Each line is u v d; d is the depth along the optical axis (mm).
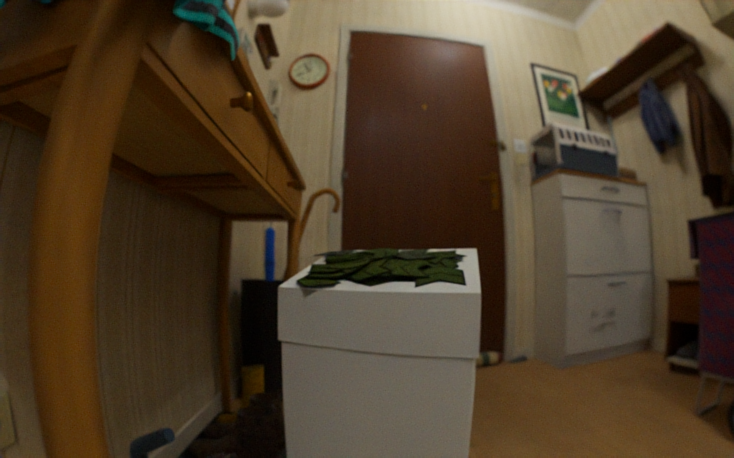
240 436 607
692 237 671
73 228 131
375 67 1709
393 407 390
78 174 132
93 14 135
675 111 1182
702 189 979
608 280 1369
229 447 597
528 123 1754
